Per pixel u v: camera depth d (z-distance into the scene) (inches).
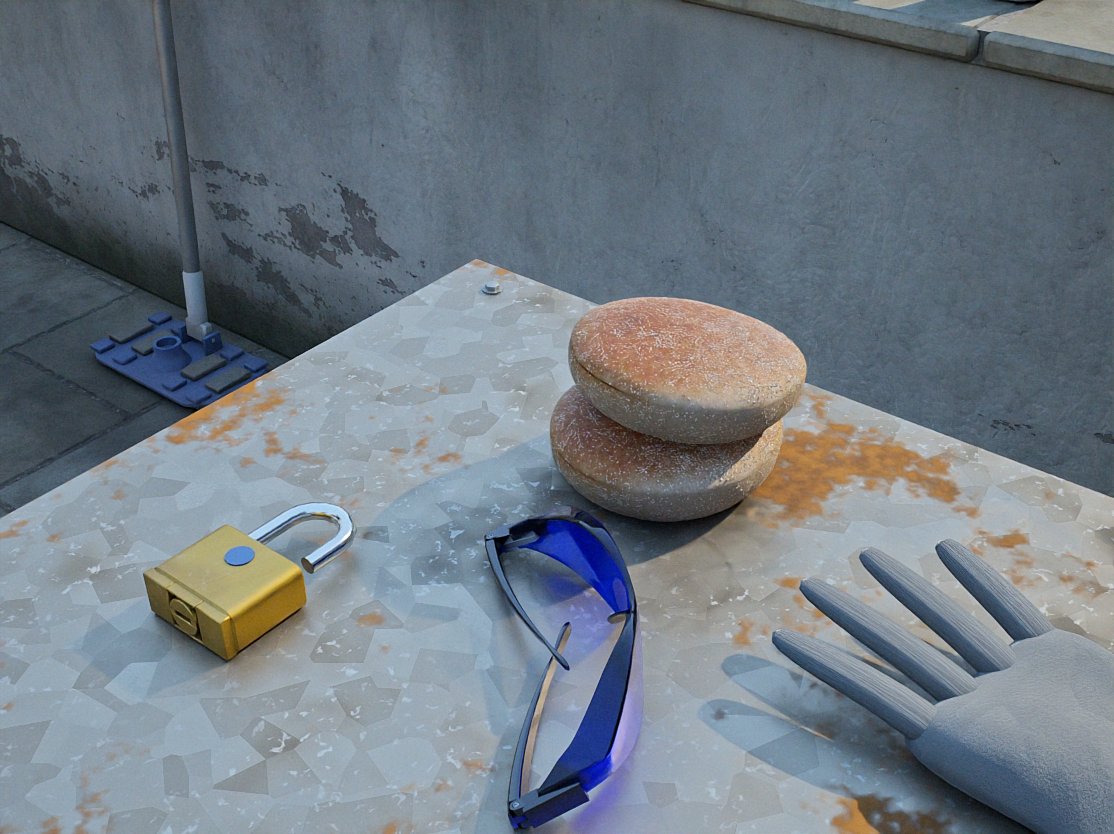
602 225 78.38
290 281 100.76
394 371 28.10
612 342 23.35
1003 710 18.83
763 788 18.96
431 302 30.48
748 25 66.41
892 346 69.38
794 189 68.93
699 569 22.81
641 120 73.19
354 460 25.54
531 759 19.31
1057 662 19.81
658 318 24.01
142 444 26.07
